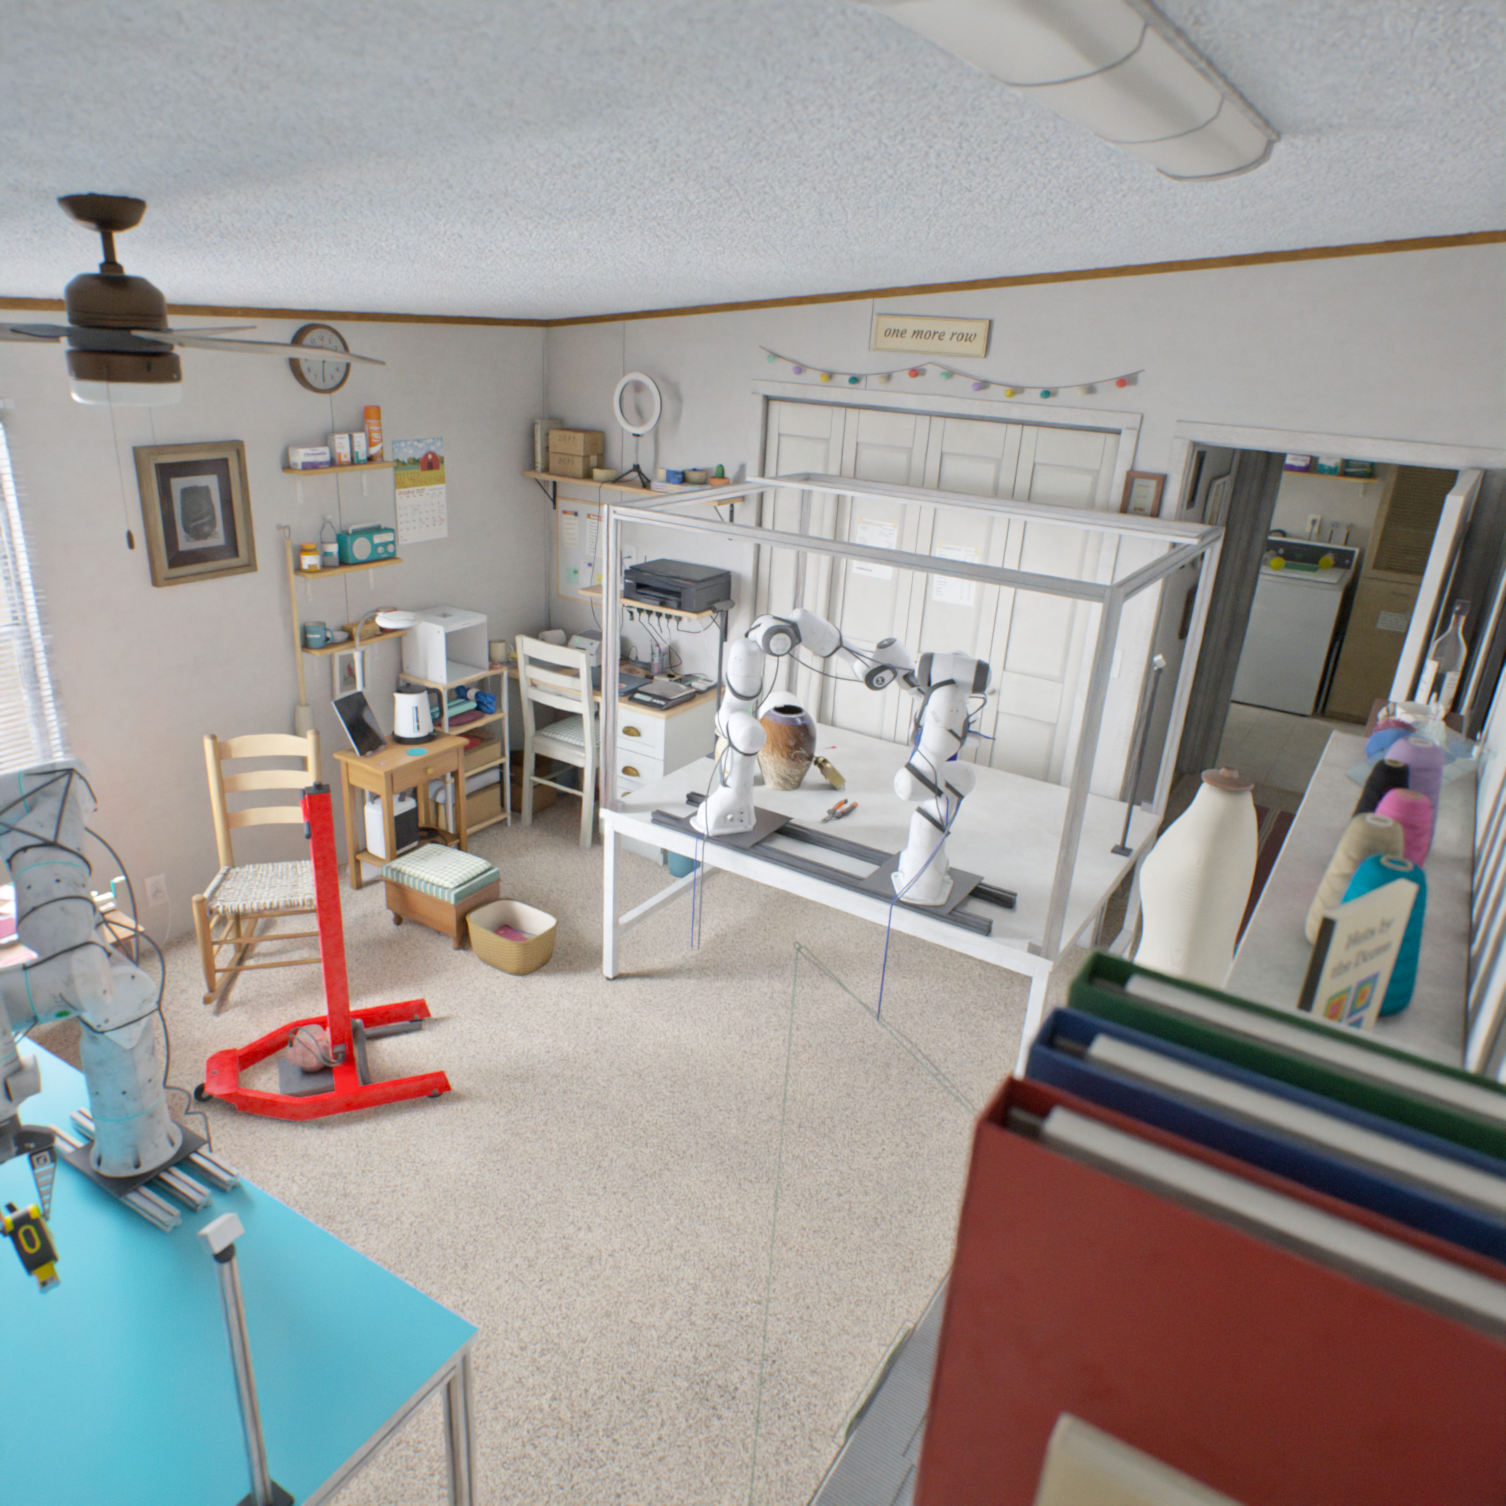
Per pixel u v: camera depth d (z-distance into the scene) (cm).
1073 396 400.4
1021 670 444.5
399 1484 236.1
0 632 346.9
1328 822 171.0
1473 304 331.4
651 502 368.0
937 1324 187.0
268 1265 197.3
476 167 176.4
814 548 316.7
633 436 495.0
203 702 416.0
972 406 420.1
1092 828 398.3
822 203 224.9
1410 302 339.5
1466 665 337.4
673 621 527.2
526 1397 256.5
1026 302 400.1
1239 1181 55.6
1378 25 122.8
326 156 163.2
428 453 477.2
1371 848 128.1
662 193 205.4
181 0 99.7
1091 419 398.3
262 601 426.9
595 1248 297.8
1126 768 428.3
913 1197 321.4
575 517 540.1
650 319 487.3
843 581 476.1
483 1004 399.6
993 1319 60.6
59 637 366.2
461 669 499.1
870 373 439.5
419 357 461.6
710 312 469.6
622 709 489.8
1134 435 391.9
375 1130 335.7
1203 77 136.1
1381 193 244.0
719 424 483.3
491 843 518.0
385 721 493.6
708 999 409.7
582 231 248.4
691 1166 328.2
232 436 400.4
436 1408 252.8
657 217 233.2
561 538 548.7
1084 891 352.8
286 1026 367.7
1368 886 118.8
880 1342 275.5
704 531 335.6
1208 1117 59.3
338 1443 167.4
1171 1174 55.8
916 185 207.6
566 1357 266.9
